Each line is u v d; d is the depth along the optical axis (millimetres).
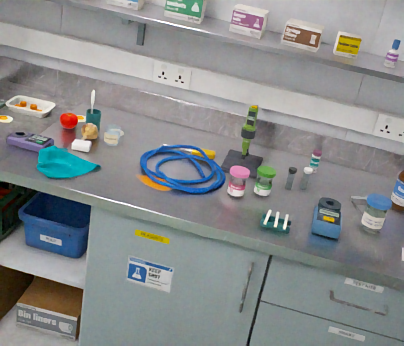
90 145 2001
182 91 2304
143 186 1852
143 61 2239
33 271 1994
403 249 1781
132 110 2368
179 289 1852
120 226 1801
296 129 2250
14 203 2134
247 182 2002
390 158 2215
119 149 2056
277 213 1798
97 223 1815
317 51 1971
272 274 1752
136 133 2201
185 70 2209
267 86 2174
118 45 2283
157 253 1813
